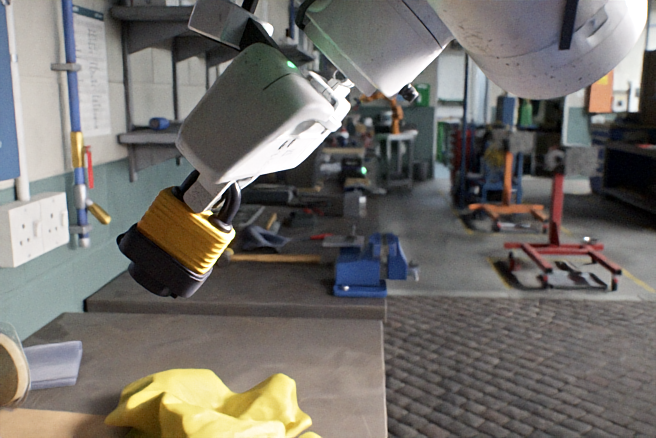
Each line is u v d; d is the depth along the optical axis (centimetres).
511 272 499.2
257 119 34.1
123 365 111.6
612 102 1014.3
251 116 34.2
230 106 34.2
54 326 130.4
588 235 632.3
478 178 784.0
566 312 407.4
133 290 154.5
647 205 700.5
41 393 101.1
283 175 355.2
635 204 727.4
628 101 1011.7
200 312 146.4
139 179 184.4
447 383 306.4
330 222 237.8
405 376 314.9
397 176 922.5
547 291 450.9
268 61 34.8
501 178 818.2
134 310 147.5
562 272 490.7
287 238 201.2
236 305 145.6
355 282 153.3
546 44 30.9
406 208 781.7
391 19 37.5
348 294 149.3
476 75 1202.5
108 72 161.5
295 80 35.3
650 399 290.9
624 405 285.1
